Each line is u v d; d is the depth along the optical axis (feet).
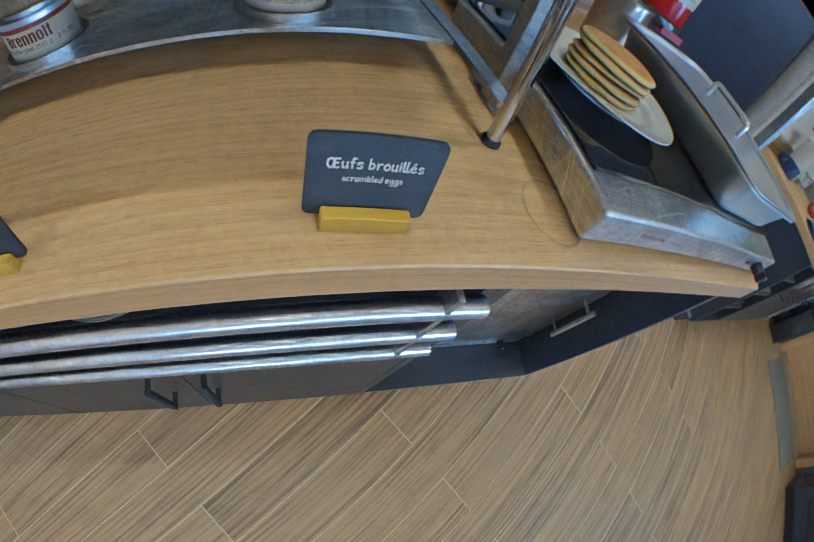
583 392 3.527
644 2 0.772
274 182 0.867
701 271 0.768
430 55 1.008
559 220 0.822
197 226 0.845
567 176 0.743
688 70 0.591
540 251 0.799
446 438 3.528
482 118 0.920
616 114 0.618
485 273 0.829
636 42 0.658
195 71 1.002
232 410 3.706
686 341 3.553
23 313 0.878
